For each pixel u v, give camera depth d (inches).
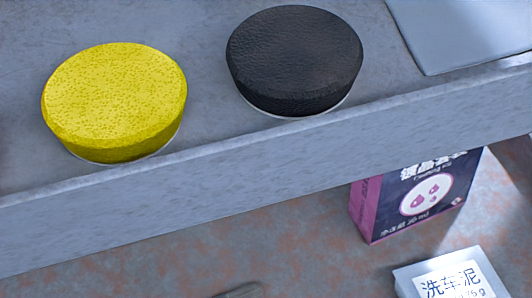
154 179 13.60
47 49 18.14
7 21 18.83
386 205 29.50
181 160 13.46
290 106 16.04
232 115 16.67
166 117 15.36
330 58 16.41
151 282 30.41
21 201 12.90
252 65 16.29
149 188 13.75
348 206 32.13
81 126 15.19
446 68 17.44
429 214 31.93
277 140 13.91
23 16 18.94
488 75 14.74
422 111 14.70
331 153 14.77
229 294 29.19
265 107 16.37
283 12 17.43
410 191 29.59
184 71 17.59
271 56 16.47
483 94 14.93
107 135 15.02
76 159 15.89
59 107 15.54
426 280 29.03
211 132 16.35
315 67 16.23
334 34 16.92
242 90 16.49
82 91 15.83
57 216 13.50
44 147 16.12
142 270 30.78
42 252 14.16
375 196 29.00
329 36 16.87
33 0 19.35
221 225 32.18
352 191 31.06
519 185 33.41
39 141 16.23
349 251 31.27
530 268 30.65
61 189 13.03
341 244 31.50
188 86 17.27
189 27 18.61
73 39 18.36
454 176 30.43
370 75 17.44
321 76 16.05
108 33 18.49
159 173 13.52
